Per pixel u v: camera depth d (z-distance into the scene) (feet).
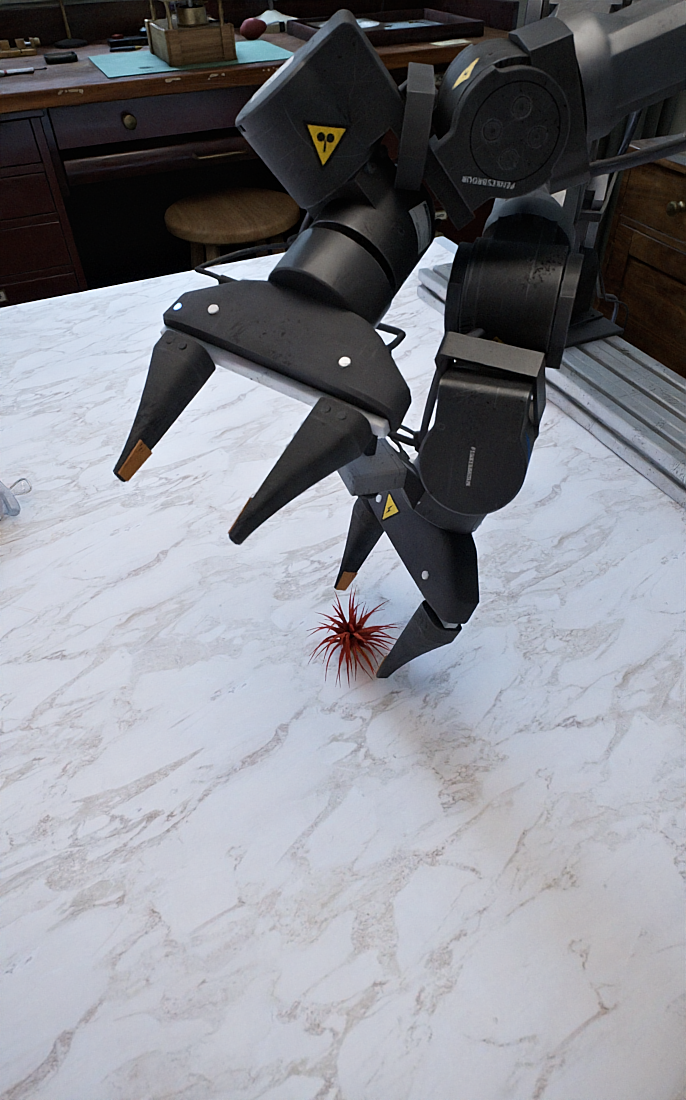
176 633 1.875
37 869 1.426
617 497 2.241
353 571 1.877
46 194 4.830
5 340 3.142
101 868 1.425
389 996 1.248
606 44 1.026
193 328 1.194
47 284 5.207
